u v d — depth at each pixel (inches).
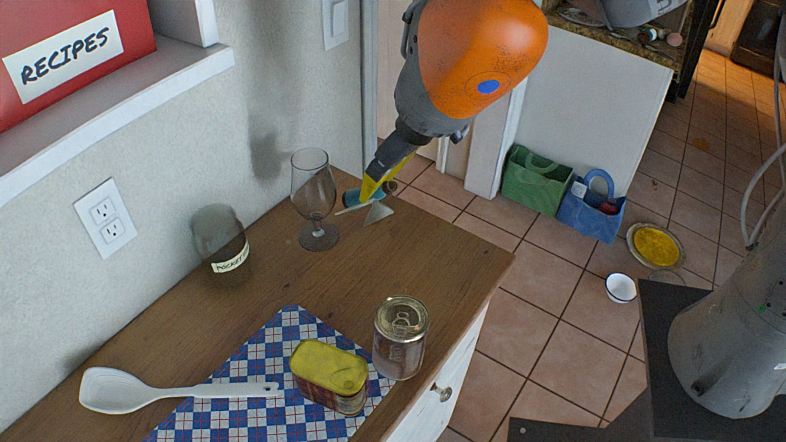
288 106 32.22
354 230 33.88
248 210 33.45
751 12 143.99
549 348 66.02
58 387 23.22
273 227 33.95
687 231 84.49
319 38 31.59
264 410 23.62
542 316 70.29
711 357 23.44
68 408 22.33
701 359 24.11
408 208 35.68
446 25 16.28
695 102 127.72
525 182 79.68
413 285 30.32
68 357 23.67
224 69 15.01
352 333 27.57
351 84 37.28
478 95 18.19
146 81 13.14
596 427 55.88
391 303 24.12
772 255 20.72
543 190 84.73
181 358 25.72
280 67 29.78
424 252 32.44
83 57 12.63
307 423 23.21
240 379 24.91
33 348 21.16
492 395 60.69
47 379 22.61
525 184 78.73
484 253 32.44
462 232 33.91
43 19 10.89
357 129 41.01
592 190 83.32
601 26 68.11
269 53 28.36
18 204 17.92
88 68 12.98
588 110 74.75
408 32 20.33
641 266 77.73
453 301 29.41
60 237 20.78
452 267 31.48
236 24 25.05
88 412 22.36
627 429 35.35
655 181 96.18
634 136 71.84
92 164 20.99
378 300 29.40
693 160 103.35
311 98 33.92
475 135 82.97
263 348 26.49
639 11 14.52
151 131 23.47
